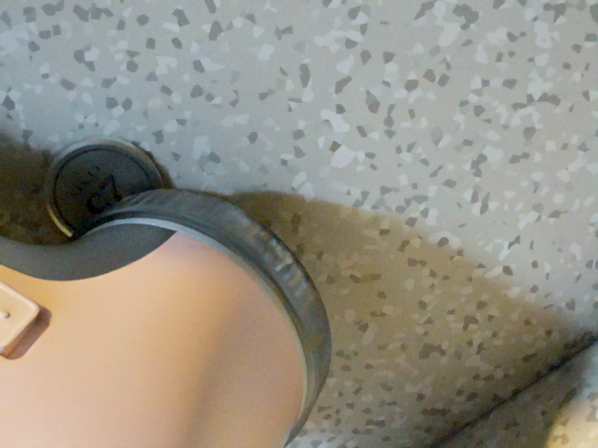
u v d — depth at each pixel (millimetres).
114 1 175
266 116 189
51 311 145
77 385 138
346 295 210
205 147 191
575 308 217
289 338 170
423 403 226
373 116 190
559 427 209
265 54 182
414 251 206
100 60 180
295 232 201
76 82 182
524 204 202
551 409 214
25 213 194
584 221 206
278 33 181
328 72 185
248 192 196
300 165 194
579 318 218
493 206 202
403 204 200
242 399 153
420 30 182
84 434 135
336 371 220
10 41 177
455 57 186
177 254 164
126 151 188
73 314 146
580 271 212
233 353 156
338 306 211
